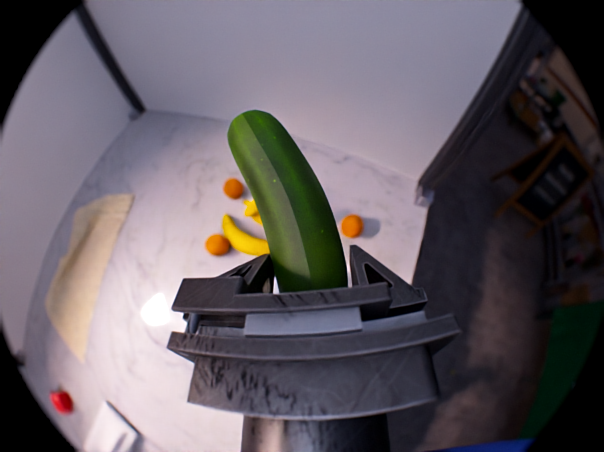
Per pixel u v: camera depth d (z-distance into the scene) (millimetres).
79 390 264
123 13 238
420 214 452
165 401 298
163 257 430
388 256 417
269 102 472
